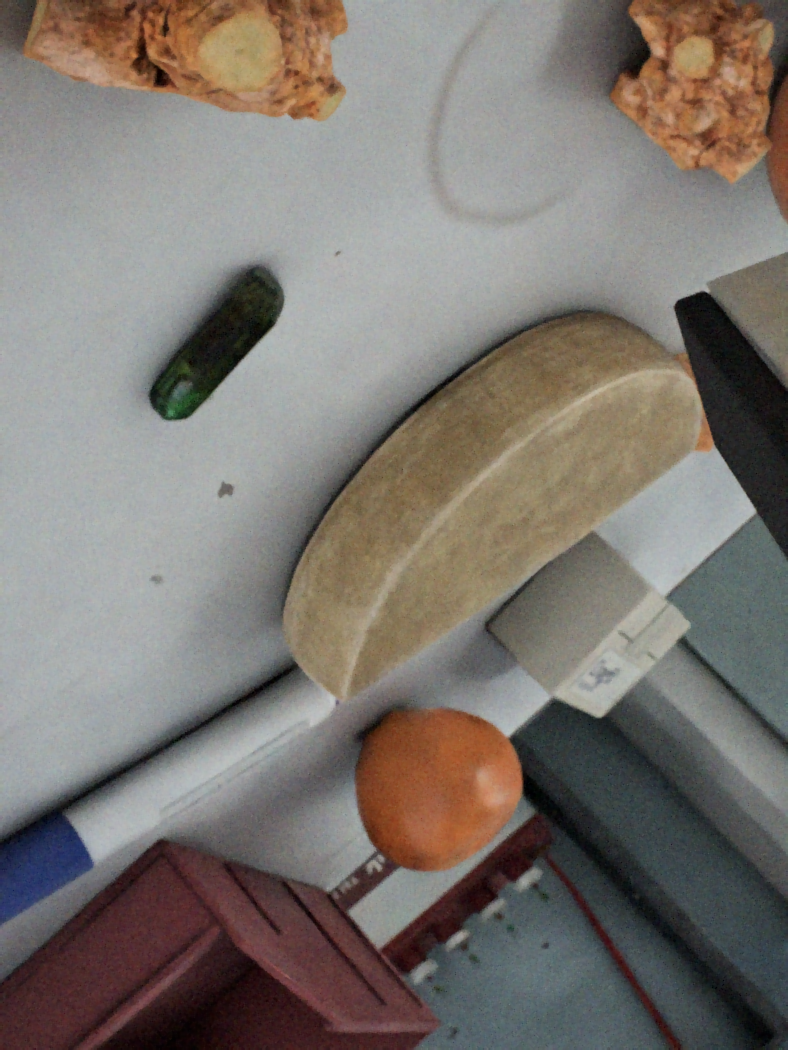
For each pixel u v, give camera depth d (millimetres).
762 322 66
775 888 2201
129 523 306
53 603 307
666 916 1889
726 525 602
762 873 2203
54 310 245
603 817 2318
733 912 2214
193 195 249
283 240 275
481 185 306
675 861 2266
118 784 377
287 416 319
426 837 455
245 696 404
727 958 1850
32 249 231
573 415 351
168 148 236
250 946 415
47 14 190
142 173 236
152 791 377
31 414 260
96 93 217
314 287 292
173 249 255
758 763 1781
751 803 1870
